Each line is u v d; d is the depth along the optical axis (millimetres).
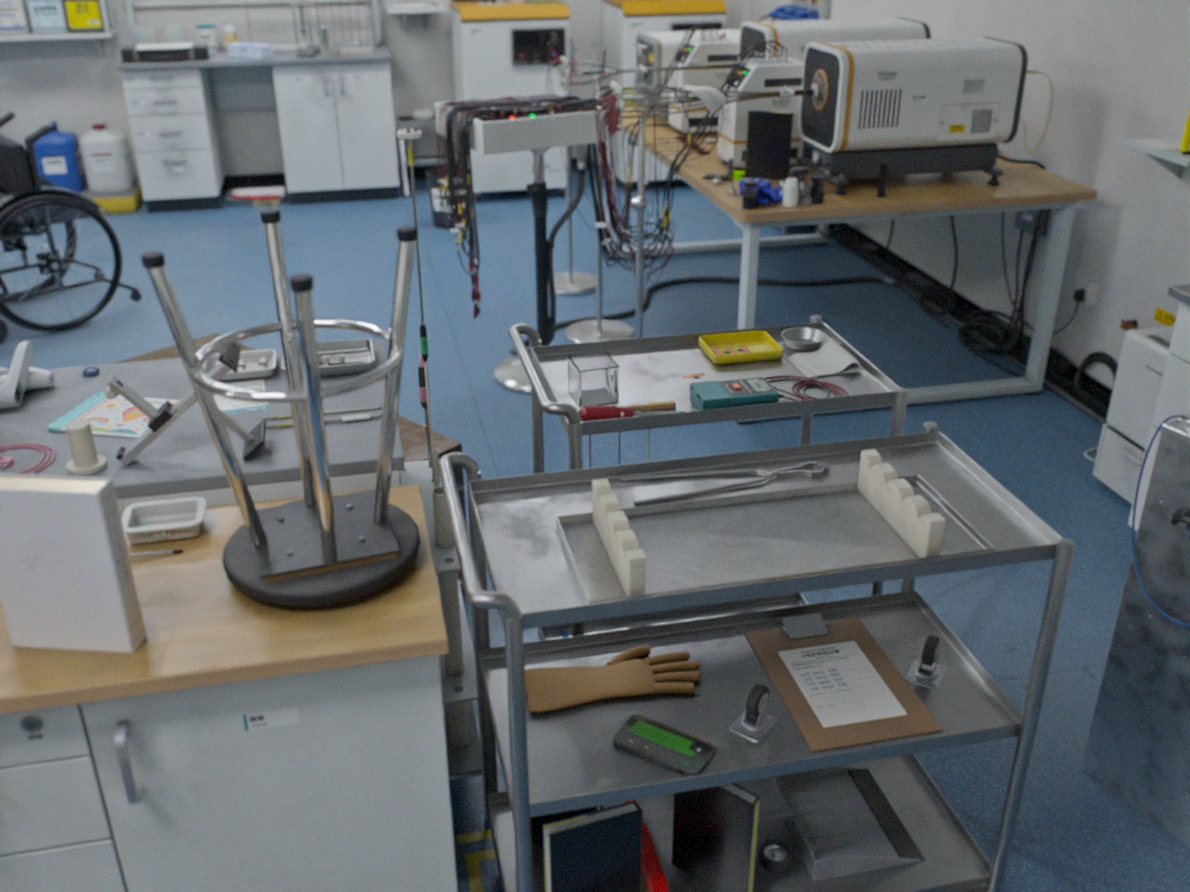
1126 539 3345
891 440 2027
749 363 2339
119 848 1563
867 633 2098
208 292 5414
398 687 1549
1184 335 2945
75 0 6432
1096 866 2235
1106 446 3585
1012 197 3854
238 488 1555
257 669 1447
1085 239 4191
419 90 7259
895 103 3801
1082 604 3045
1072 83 4174
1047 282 4127
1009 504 1837
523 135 4001
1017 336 4538
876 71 3737
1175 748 2253
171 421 1855
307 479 1687
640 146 3832
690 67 4440
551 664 2024
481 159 6773
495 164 6804
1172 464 2116
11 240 5153
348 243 6145
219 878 1624
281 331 1624
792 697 1934
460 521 1667
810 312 5125
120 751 1452
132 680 1415
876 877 2020
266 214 1571
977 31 4747
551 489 1897
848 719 1881
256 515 1586
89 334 4914
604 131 4141
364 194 6977
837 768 2246
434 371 4523
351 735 1566
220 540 1715
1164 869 2227
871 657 2033
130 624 1454
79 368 2251
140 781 1523
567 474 1912
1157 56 3732
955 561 1665
